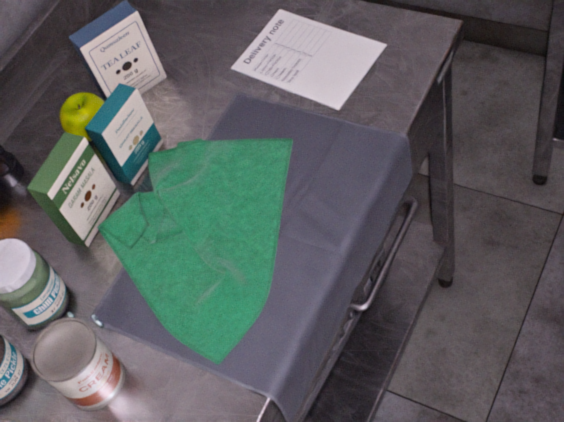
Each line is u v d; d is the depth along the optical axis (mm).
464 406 1783
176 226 1134
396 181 1170
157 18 1412
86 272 1136
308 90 1244
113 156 1148
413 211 1222
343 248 1074
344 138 1182
